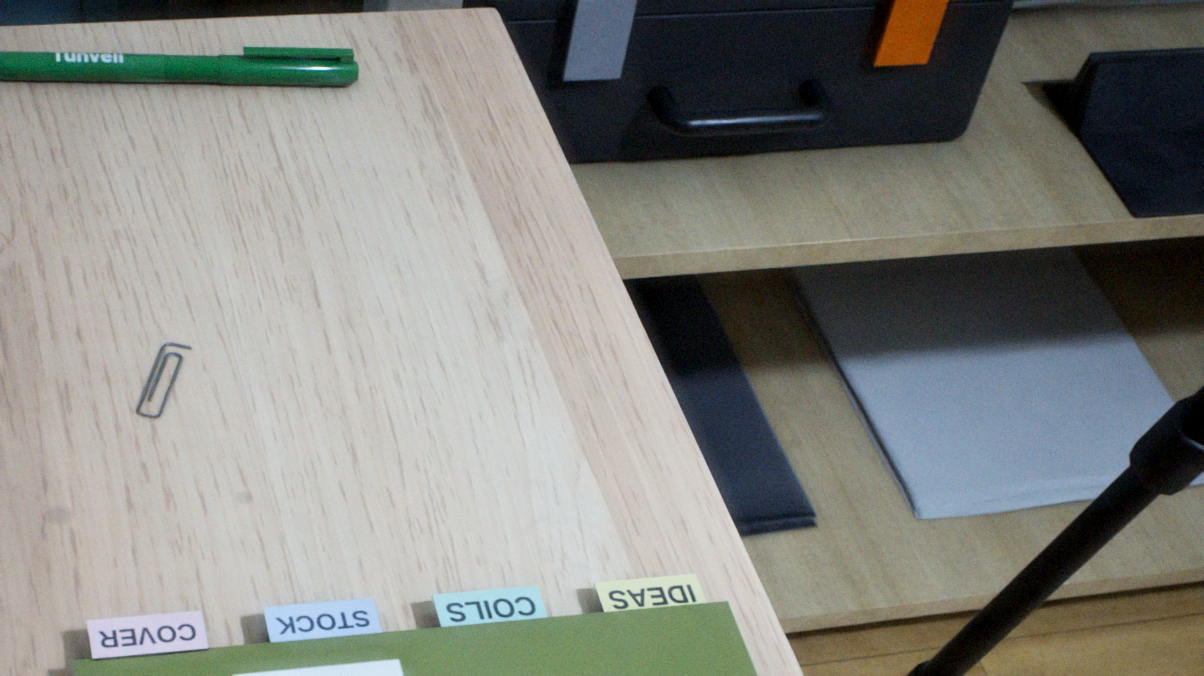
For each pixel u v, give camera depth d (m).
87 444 0.593
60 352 0.616
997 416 1.680
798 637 1.592
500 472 0.607
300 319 0.639
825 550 1.565
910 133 1.321
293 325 0.636
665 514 0.605
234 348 0.626
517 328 0.649
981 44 1.279
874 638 1.602
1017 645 1.617
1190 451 0.895
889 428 1.651
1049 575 1.021
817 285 1.755
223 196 0.672
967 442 1.655
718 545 0.600
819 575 1.548
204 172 0.678
